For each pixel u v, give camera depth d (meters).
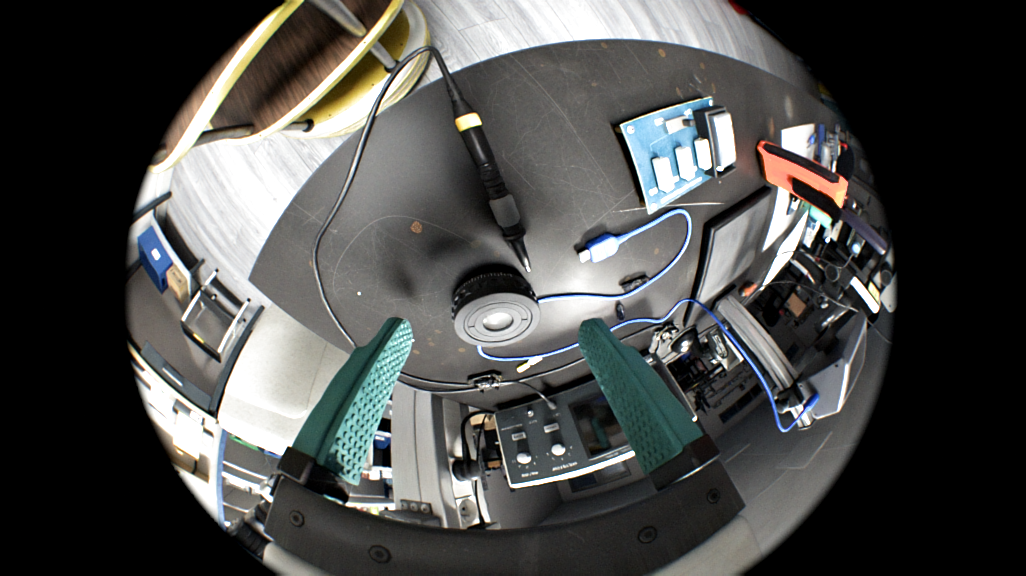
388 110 0.065
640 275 0.183
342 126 0.349
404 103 0.065
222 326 0.640
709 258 0.172
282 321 0.402
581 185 0.115
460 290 0.138
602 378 0.097
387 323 0.104
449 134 0.083
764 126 0.065
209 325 0.509
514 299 0.131
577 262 0.157
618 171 0.111
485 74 0.063
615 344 0.096
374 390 0.071
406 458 0.217
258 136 0.133
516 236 0.117
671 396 0.062
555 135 0.092
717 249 0.165
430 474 0.191
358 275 0.125
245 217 0.465
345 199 0.090
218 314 0.488
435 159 0.091
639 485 3.004
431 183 0.099
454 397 0.291
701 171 0.102
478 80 0.065
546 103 0.078
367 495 0.995
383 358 0.084
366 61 0.216
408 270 0.133
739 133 0.081
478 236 0.127
